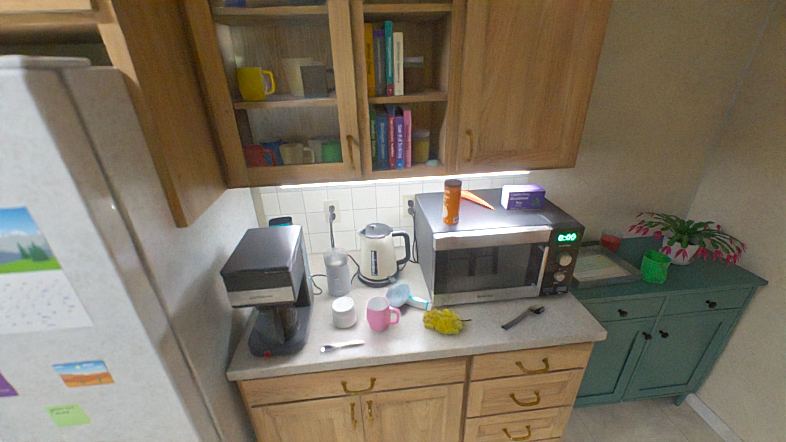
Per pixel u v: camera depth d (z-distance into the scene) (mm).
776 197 1320
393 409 1134
